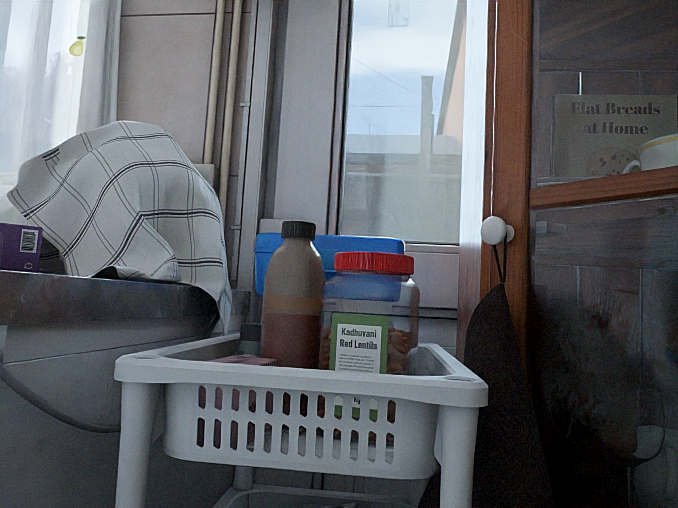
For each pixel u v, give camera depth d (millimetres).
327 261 666
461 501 388
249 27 1003
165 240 715
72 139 726
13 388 367
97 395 497
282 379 399
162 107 1010
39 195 689
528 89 547
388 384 391
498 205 560
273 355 561
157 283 627
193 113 1000
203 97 1001
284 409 551
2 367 364
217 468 831
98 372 497
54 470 439
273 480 928
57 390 439
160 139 766
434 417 418
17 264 470
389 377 396
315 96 993
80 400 471
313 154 982
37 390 415
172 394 433
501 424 453
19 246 471
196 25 1019
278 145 994
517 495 427
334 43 999
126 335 544
